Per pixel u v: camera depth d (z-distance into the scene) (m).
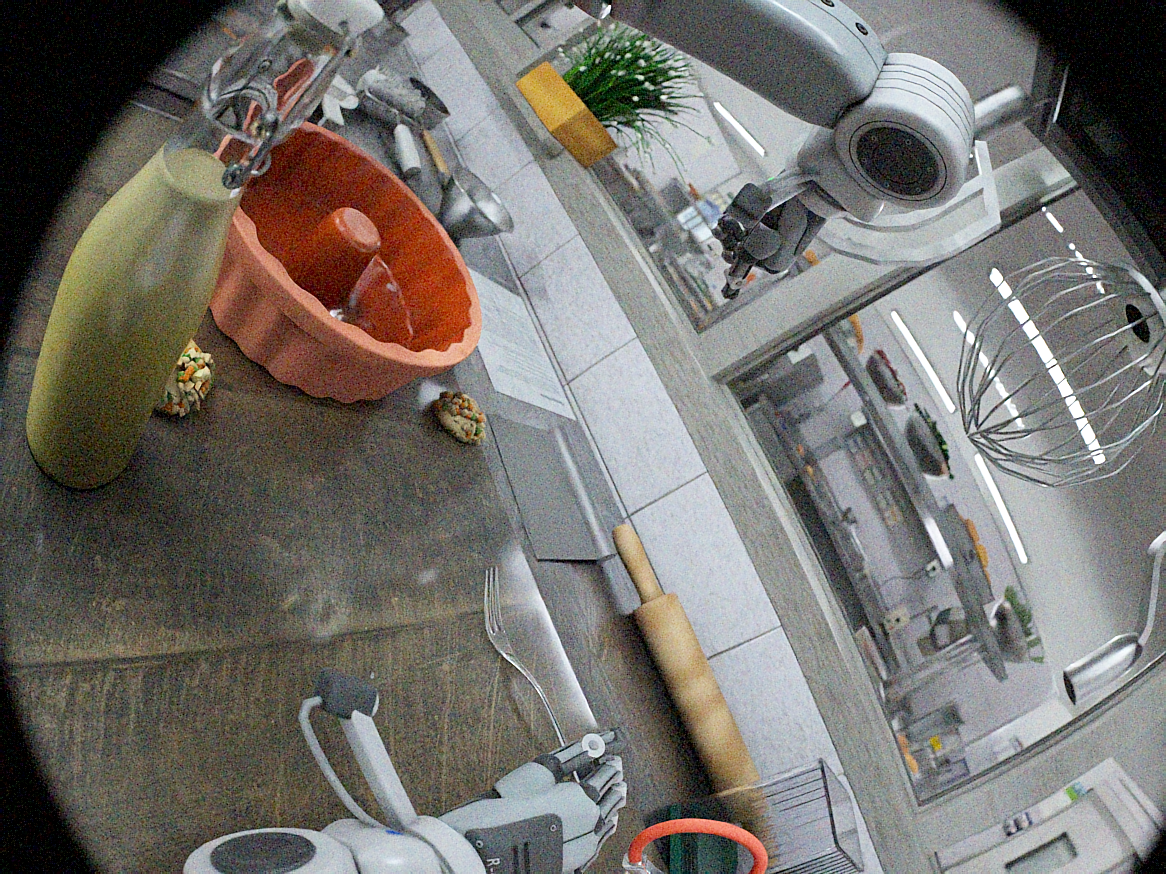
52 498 0.149
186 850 0.141
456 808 0.190
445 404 0.445
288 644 0.243
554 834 0.195
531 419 0.615
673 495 0.700
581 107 0.735
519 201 0.827
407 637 0.317
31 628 0.121
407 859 0.142
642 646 0.577
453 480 0.434
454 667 0.338
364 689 0.169
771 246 0.283
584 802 0.209
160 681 0.171
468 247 0.701
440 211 0.656
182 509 0.217
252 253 0.233
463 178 0.674
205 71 0.322
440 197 0.703
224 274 0.256
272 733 0.210
